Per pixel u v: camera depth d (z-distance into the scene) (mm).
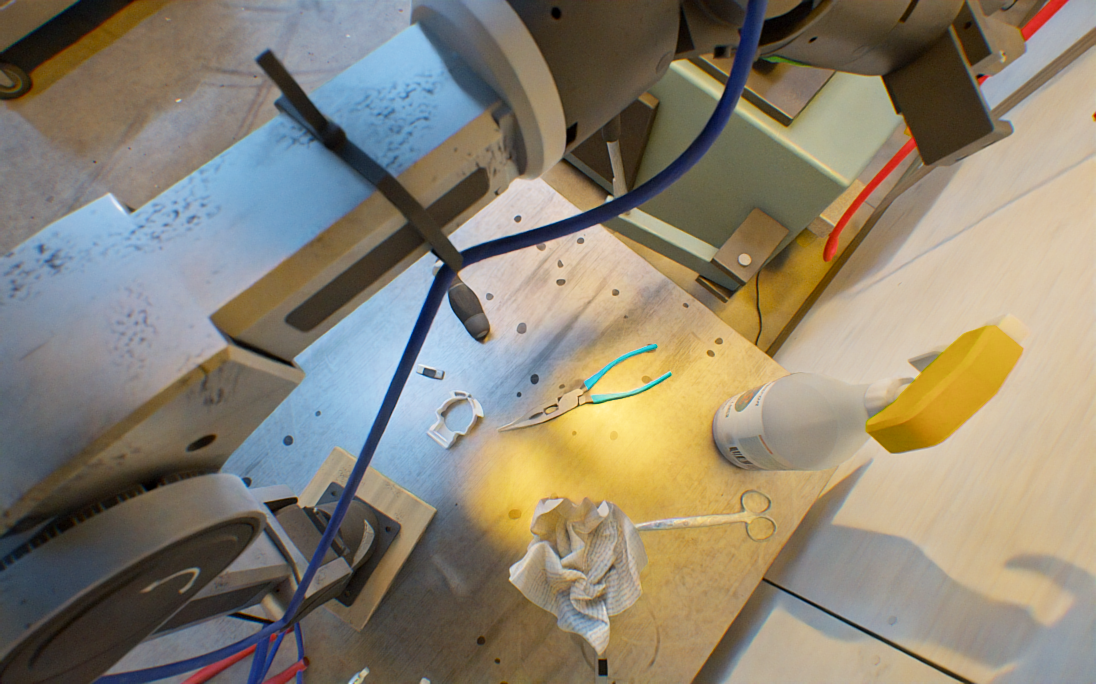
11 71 1585
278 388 128
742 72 135
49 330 102
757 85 949
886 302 865
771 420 399
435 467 519
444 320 564
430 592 487
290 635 474
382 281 135
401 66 123
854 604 408
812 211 1028
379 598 475
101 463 100
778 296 1501
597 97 132
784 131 951
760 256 1097
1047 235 569
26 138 1607
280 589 312
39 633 98
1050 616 274
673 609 486
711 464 525
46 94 1654
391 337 557
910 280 843
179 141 1614
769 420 401
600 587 468
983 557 337
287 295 111
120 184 1567
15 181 1563
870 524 465
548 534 497
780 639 455
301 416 531
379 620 479
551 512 498
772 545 504
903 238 1064
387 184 113
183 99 1658
